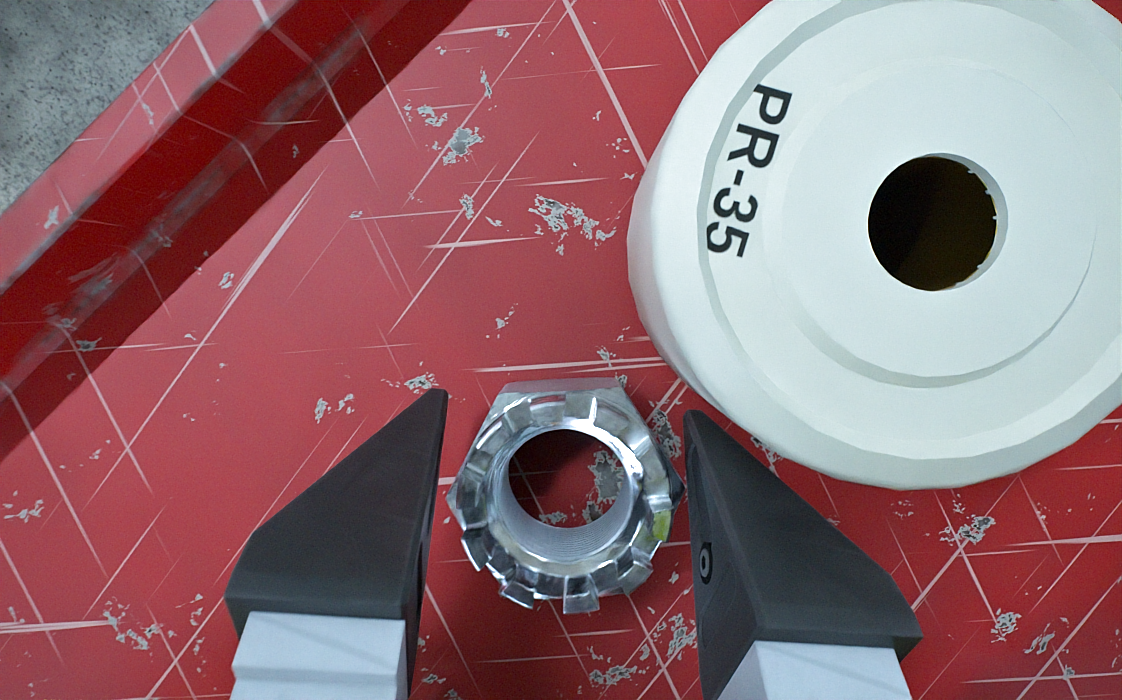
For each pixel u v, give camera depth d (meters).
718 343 0.114
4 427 0.183
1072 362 0.115
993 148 0.111
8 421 0.182
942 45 0.113
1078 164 0.111
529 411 0.154
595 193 0.175
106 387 0.181
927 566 0.178
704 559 0.137
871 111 0.111
